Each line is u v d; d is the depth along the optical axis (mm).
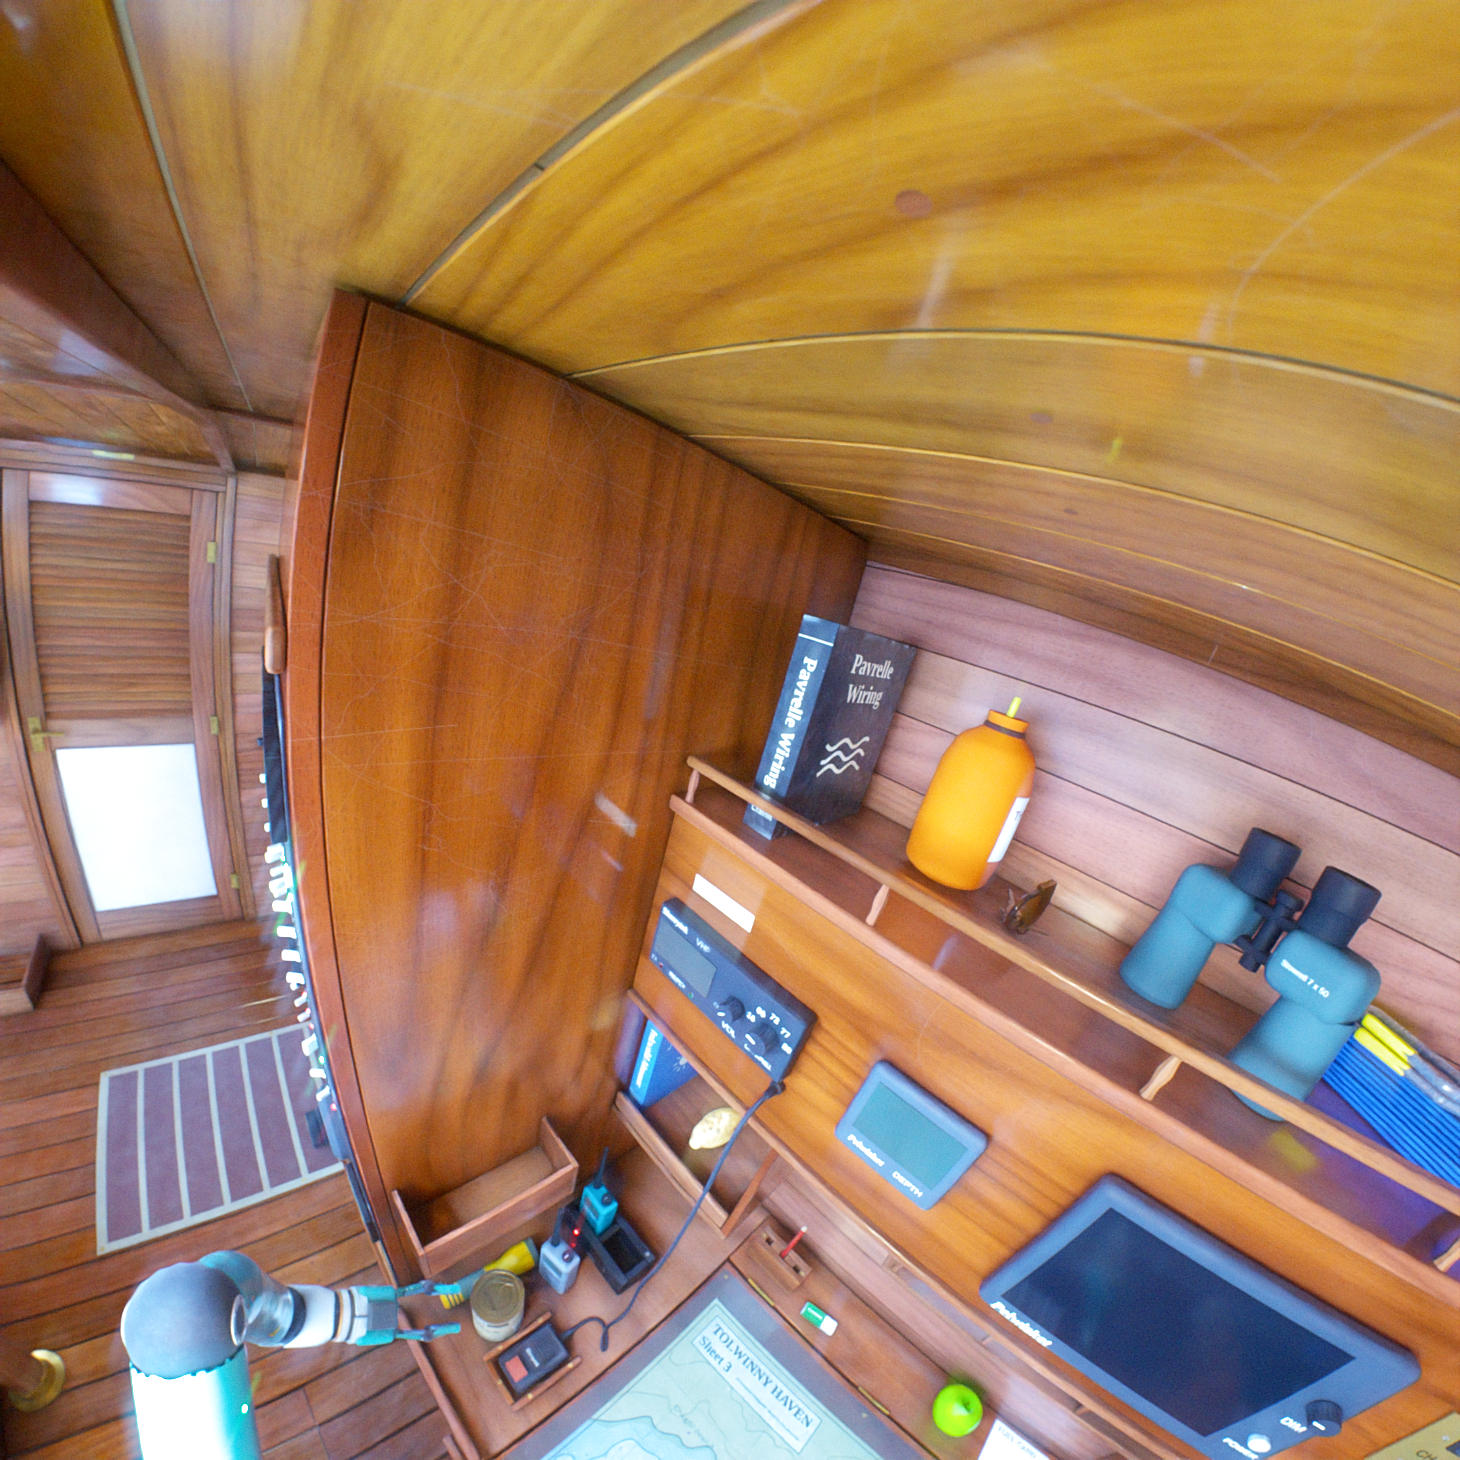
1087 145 59
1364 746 312
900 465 300
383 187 116
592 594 387
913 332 153
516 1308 515
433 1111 471
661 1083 758
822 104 70
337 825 309
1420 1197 162
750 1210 610
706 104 77
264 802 574
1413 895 280
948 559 566
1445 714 216
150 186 99
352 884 330
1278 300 68
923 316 139
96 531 1135
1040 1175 306
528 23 58
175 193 107
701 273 151
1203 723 411
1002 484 264
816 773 515
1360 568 144
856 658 481
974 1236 337
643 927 616
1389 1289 134
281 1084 1370
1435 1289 111
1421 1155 184
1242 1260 195
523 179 114
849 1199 425
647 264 152
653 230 130
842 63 60
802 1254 759
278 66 61
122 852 1487
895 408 219
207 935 1777
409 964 390
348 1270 960
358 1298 411
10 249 85
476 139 94
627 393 317
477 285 189
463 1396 436
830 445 308
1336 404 84
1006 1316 291
